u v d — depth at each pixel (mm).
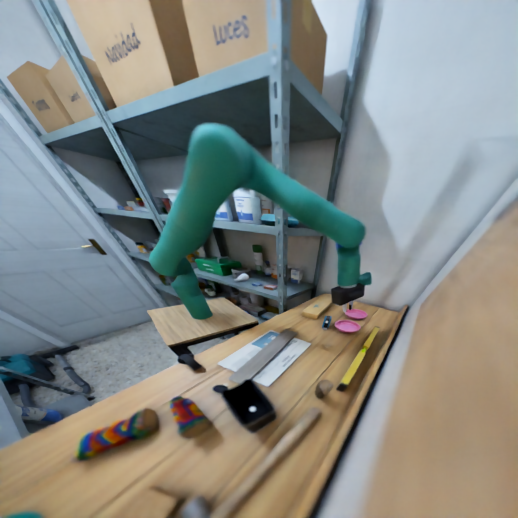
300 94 429
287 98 405
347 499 191
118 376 1361
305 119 530
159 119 607
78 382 1208
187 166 298
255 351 584
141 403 403
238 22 392
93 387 1262
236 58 431
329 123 539
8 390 1122
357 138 608
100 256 1472
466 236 644
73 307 1521
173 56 476
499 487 63
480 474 71
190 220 383
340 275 509
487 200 562
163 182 1190
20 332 1330
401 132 553
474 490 69
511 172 505
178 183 1133
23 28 832
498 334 116
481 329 139
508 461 65
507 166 502
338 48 504
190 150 278
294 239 1000
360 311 903
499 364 99
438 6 403
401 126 545
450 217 630
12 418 585
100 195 1271
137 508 245
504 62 409
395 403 204
